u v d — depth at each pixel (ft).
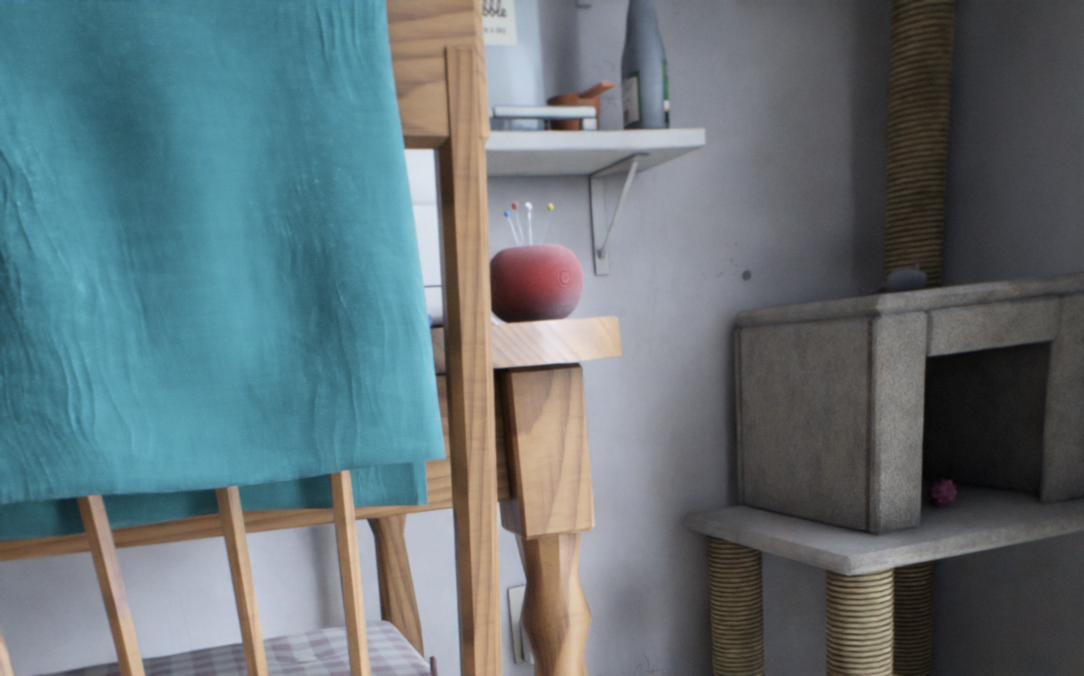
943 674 6.250
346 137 1.780
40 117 1.643
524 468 2.408
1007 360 5.036
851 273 5.561
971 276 5.556
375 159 1.803
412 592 4.630
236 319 1.792
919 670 5.767
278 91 1.740
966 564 5.914
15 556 2.125
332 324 1.839
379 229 1.820
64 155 1.668
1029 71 5.061
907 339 4.250
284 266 1.820
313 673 2.942
